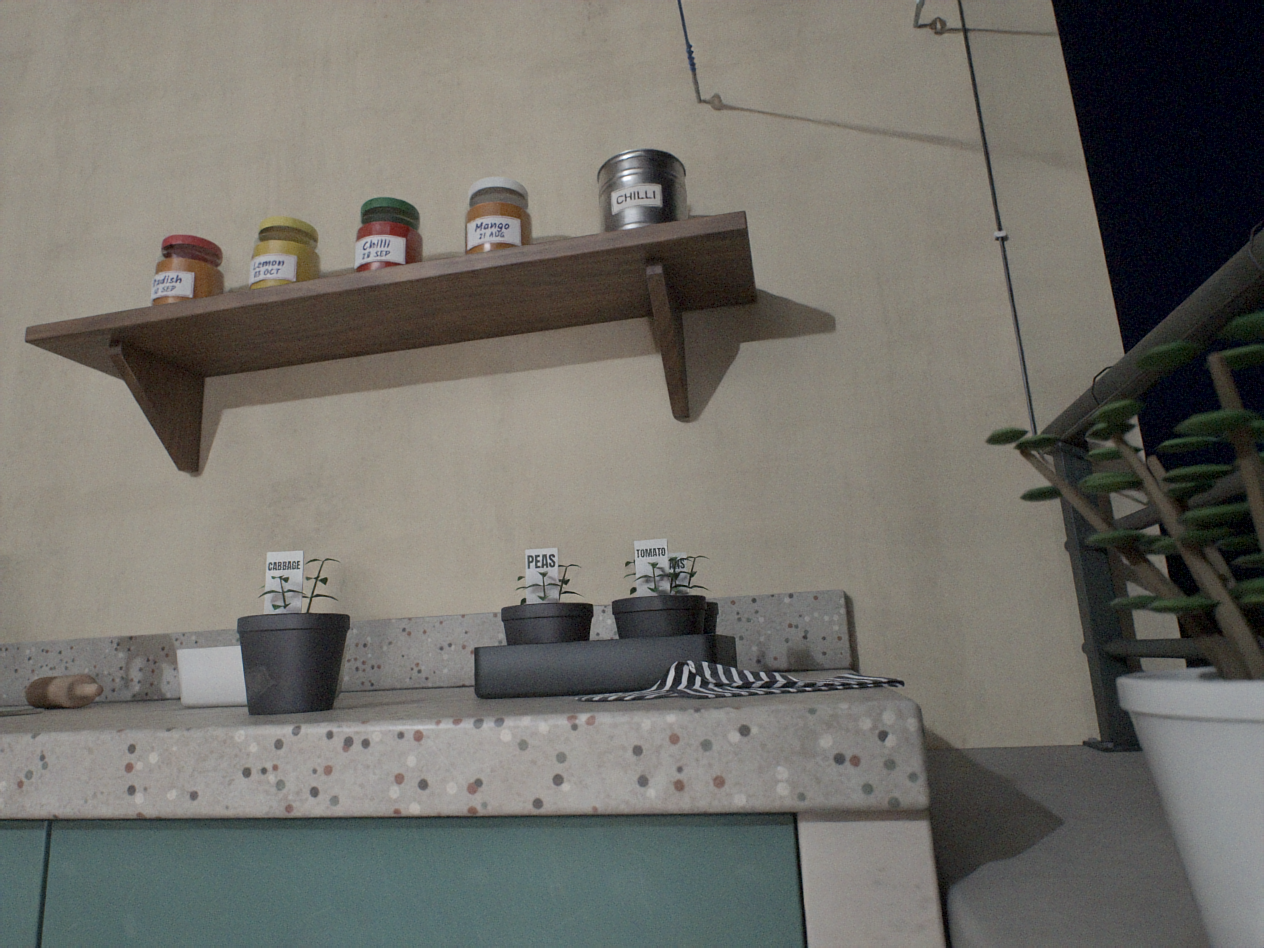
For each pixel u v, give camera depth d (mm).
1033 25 1130
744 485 1080
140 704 1023
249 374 1288
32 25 1575
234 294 1064
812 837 425
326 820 488
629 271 1017
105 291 1389
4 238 1468
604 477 1124
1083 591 908
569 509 1125
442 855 468
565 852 454
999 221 1081
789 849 430
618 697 551
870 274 1104
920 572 1009
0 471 1355
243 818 501
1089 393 827
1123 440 315
